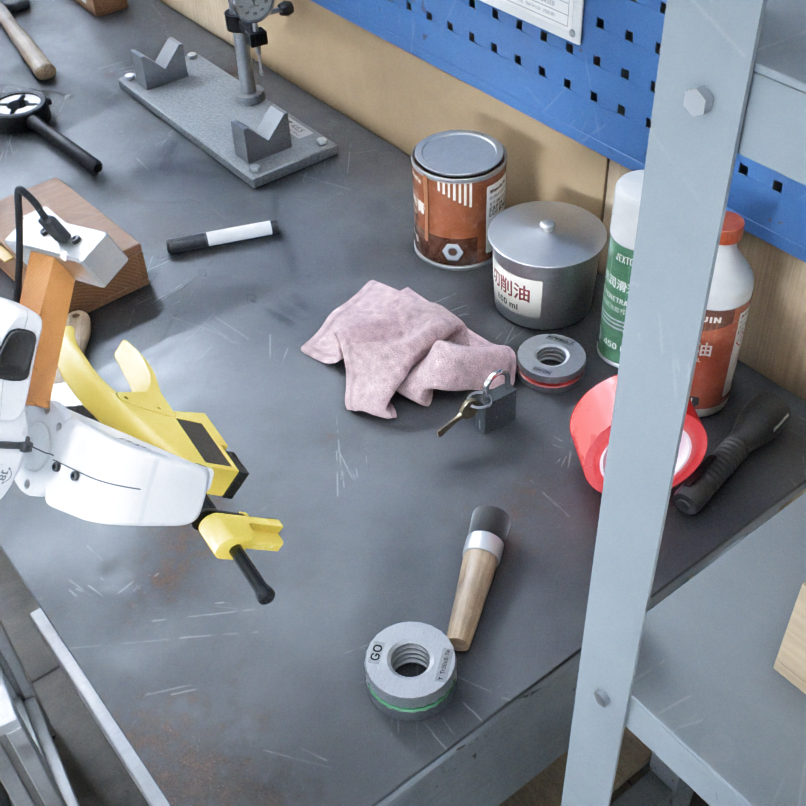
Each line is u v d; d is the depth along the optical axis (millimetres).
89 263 637
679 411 436
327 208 1352
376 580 919
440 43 1250
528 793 1441
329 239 1301
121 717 829
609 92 1067
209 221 1338
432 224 1215
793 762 549
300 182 1399
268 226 1299
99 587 922
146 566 938
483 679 844
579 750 658
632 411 462
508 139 1262
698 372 1010
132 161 1452
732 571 640
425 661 844
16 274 680
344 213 1342
